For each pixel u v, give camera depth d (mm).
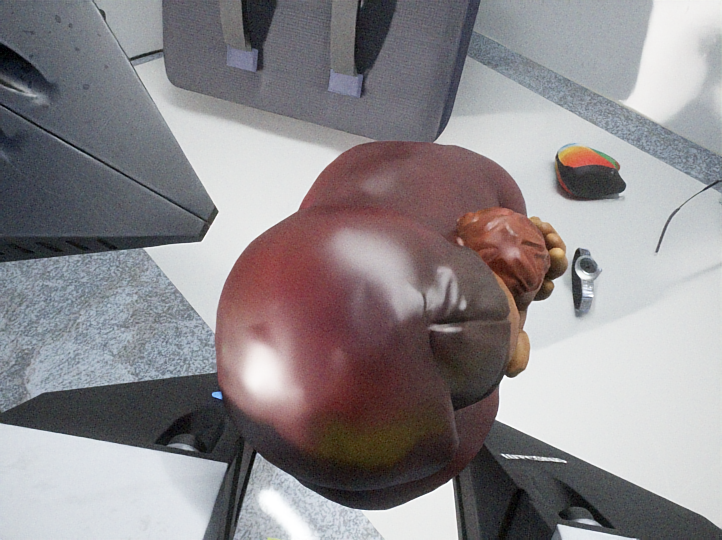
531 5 819
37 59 124
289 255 52
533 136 726
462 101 772
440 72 587
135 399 96
